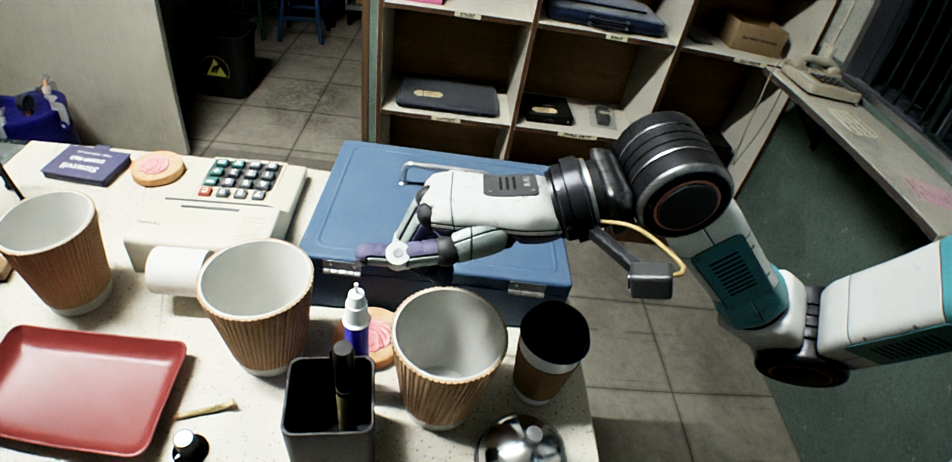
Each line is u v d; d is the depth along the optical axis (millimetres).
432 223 340
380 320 533
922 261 356
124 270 556
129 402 433
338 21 3895
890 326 369
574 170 343
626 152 354
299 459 374
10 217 453
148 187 675
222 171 678
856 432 1270
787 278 467
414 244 340
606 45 1931
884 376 1209
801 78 1377
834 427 1355
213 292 451
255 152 2355
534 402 492
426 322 473
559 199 342
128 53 1912
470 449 455
